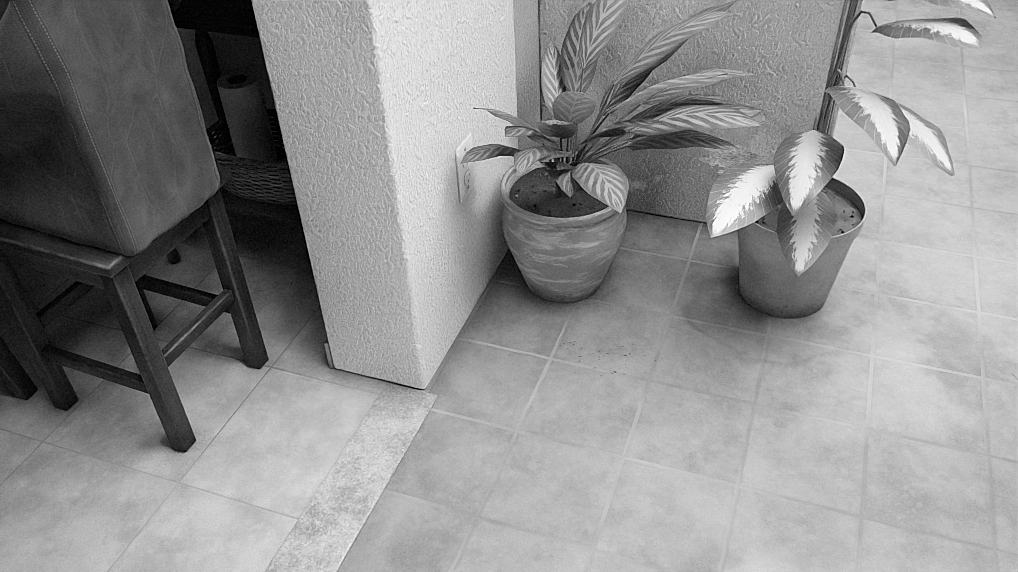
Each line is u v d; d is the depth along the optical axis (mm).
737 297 1894
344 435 1633
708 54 1848
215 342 1846
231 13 1561
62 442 1646
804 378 1701
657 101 1668
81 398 1734
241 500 1527
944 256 1975
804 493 1493
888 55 2768
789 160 1467
